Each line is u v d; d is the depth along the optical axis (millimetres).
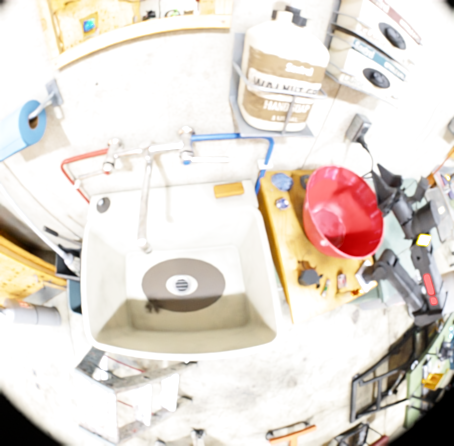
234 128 481
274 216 563
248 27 244
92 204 584
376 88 277
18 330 558
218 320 687
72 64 211
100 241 602
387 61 200
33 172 416
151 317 664
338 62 258
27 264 582
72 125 346
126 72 286
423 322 177
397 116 428
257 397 740
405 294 271
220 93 383
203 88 366
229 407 680
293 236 531
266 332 485
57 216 701
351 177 498
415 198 228
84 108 322
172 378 648
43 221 719
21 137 179
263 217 662
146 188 407
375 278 373
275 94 254
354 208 523
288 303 456
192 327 661
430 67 184
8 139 162
